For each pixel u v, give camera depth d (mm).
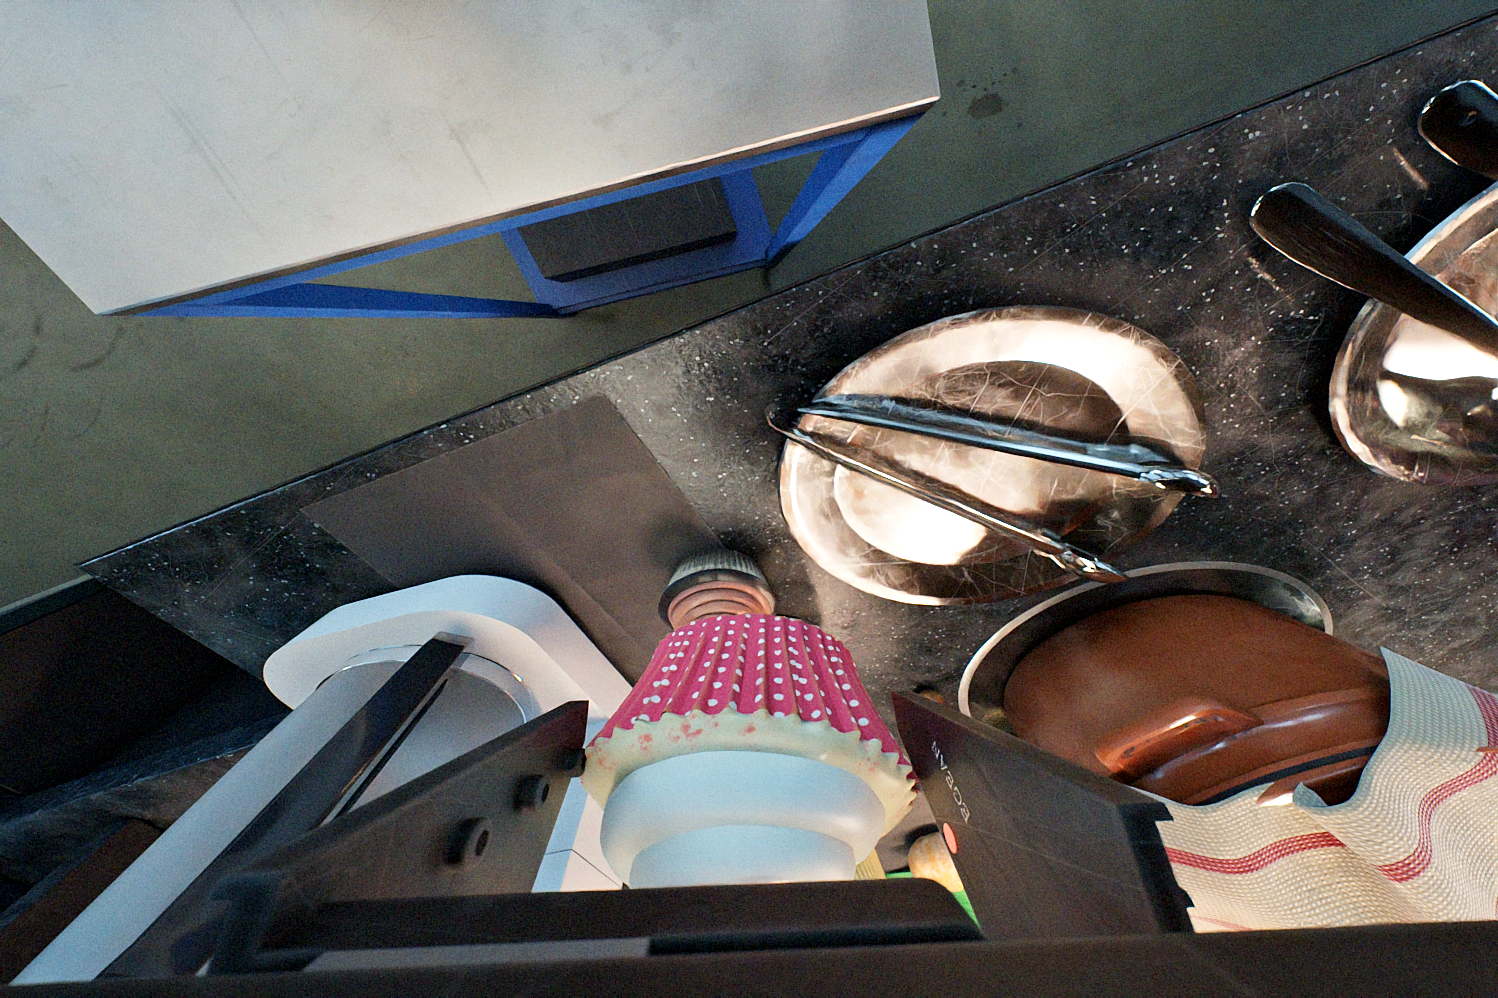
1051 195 212
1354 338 233
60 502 1203
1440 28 887
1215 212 218
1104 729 265
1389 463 268
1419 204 220
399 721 185
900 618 324
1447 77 198
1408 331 244
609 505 273
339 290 407
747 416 253
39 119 224
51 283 981
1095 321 225
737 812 78
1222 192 214
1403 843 176
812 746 86
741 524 284
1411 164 212
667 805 80
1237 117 202
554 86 227
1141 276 229
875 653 338
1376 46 895
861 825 84
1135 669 275
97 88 220
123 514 1226
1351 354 238
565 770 93
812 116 236
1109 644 298
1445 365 253
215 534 272
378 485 261
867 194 970
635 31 219
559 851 221
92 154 231
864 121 242
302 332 1044
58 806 378
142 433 1132
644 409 249
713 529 285
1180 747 226
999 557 298
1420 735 193
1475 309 218
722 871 74
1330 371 256
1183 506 291
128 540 1261
